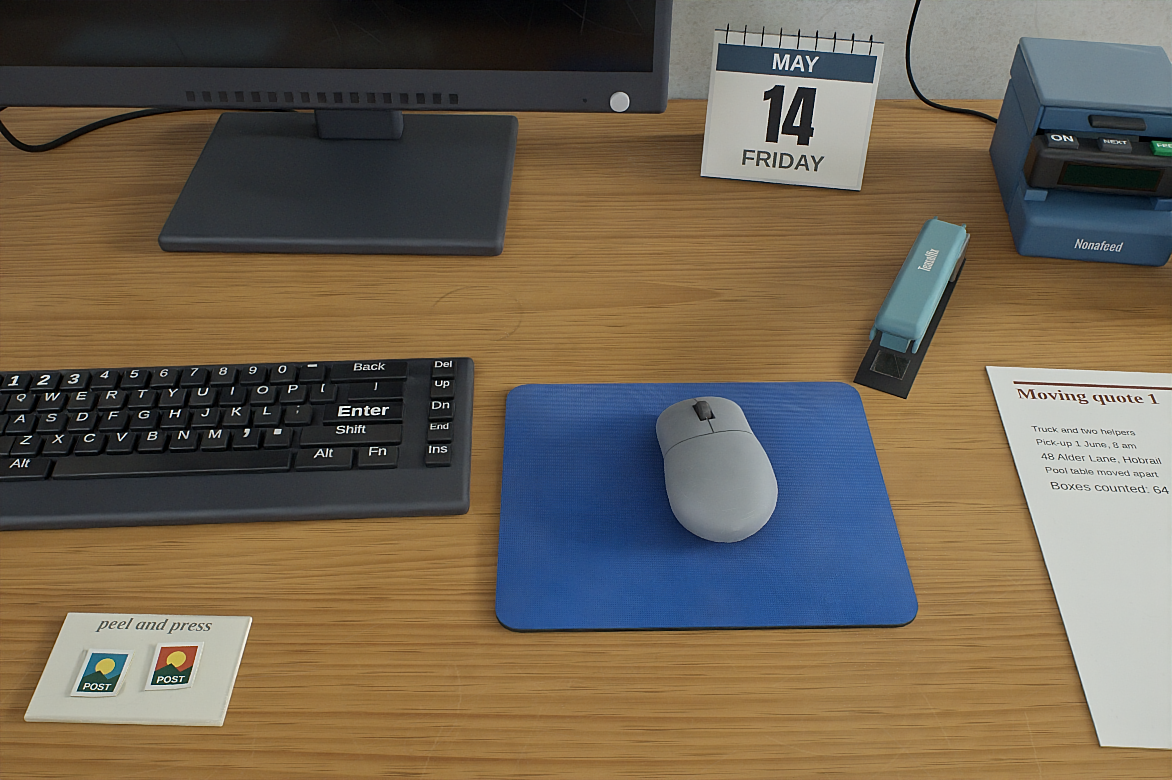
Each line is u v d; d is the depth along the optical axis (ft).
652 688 1.849
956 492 2.167
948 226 2.550
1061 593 1.987
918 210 2.872
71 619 1.925
